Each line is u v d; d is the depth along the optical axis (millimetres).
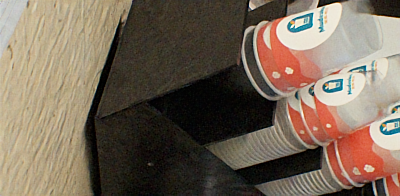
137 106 760
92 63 823
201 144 810
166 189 925
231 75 851
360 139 818
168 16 827
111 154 868
